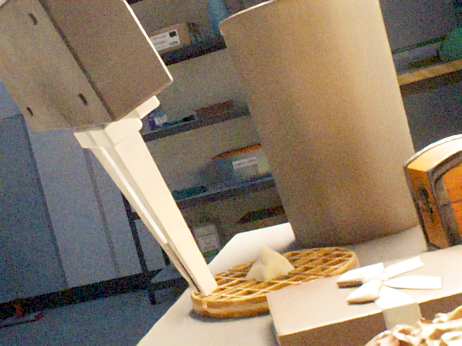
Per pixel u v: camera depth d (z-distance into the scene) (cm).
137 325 407.3
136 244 445.2
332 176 93.5
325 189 94.1
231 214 473.1
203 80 477.9
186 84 481.5
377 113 93.5
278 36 92.6
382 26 98.6
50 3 33.9
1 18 39.8
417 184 80.4
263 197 466.5
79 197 506.3
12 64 42.9
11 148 522.0
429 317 57.2
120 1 35.0
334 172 93.3
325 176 93.8
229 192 427.2
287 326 60.3
